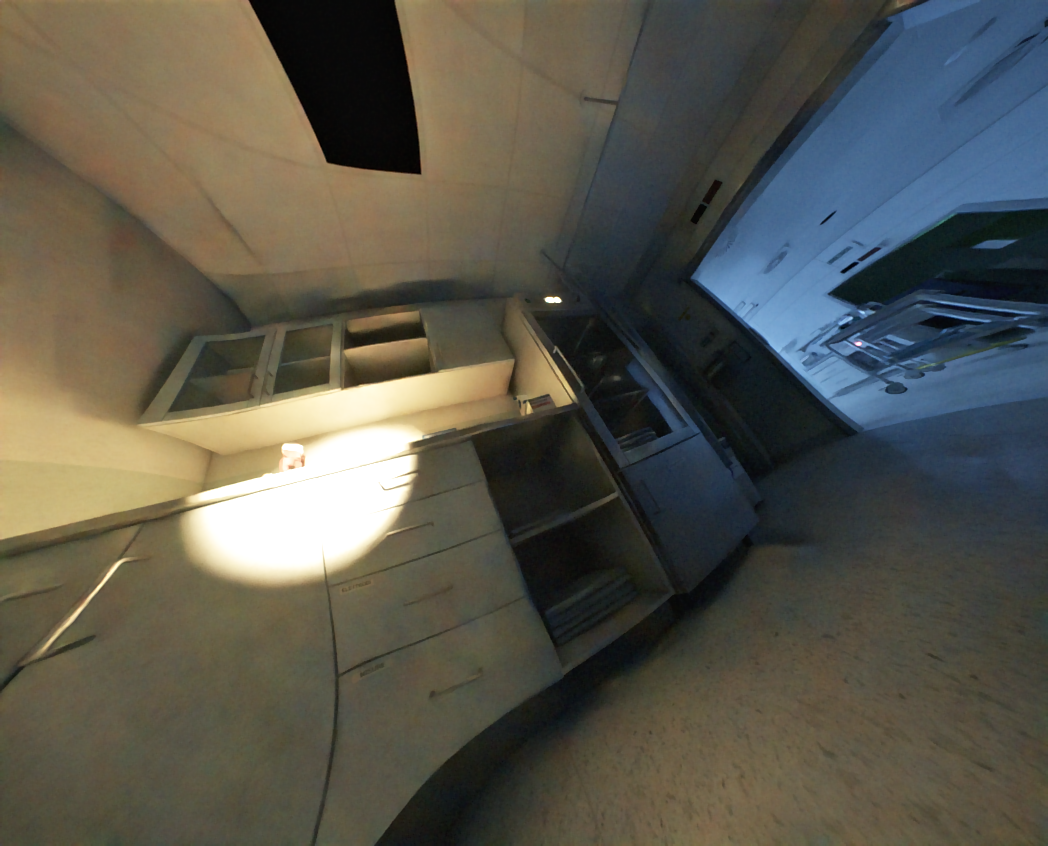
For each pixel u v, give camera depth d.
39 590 0.446
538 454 1.325
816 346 4.850
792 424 1.886
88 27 0.885
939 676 0.356
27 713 0.399
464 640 0.541
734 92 1.577
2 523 0.673
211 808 0.371
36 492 0.706
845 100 2.267
